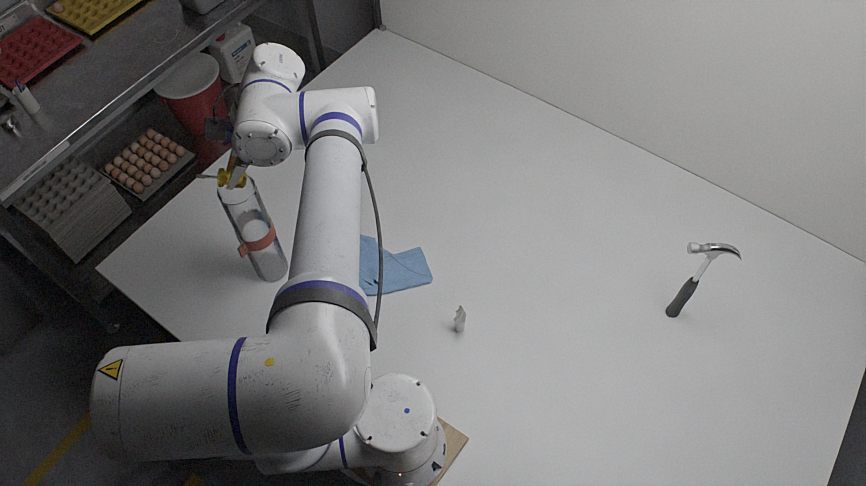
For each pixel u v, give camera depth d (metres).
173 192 2.441
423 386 1.145
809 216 1.656
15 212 2.491
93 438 2.121
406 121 1.933
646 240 1.682
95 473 2.051
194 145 2.583
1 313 2.174
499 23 1.855
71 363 2.281
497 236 1.690
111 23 2.056
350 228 0.766
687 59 1.550
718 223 1.714
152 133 2.555
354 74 2.058
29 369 2.265
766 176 1.655
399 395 1.135
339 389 0.569
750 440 1.371
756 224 1.712
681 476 1.330
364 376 0.600
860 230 1.578
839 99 1.363
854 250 1.636
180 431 0.548
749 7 1.345
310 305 0.624
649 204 1.751
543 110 1.961
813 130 1.464
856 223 1.571
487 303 1.575
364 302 0.676
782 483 1.315
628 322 1.544
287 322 0.612
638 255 1.655
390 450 1.081
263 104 0.988
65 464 2.066
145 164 2.446
